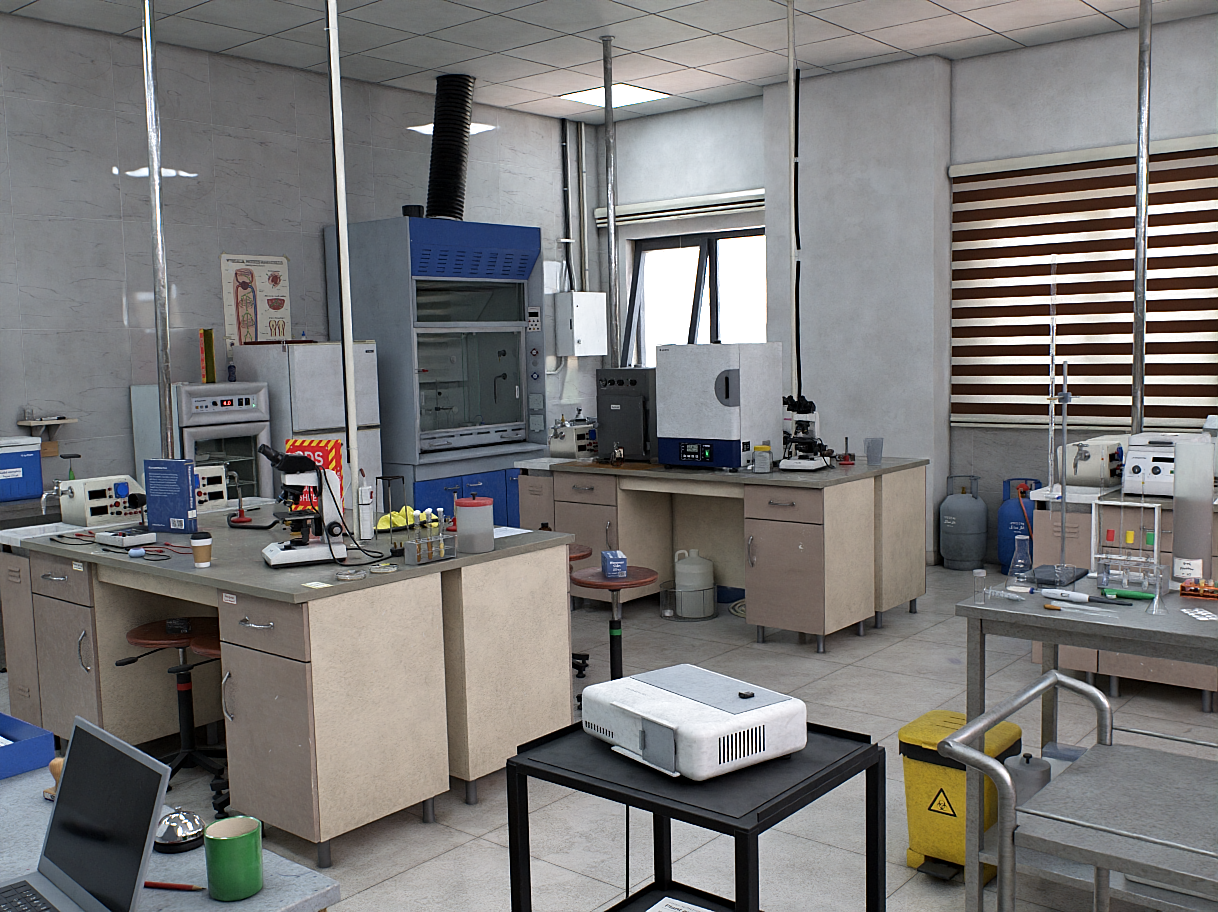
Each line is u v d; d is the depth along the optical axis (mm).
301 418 6715
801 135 8161
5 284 6138
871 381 7998
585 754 1881
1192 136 6826
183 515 4479
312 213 7575
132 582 4053
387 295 7284
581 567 6636
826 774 1741
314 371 6768
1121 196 7045
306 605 3373
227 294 7132
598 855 3545
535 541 4108
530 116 9061
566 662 4248
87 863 1642
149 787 1567
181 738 4276
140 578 4015
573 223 9495
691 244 9261
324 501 3814
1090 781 1797
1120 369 7138
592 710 1905
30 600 4503
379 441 7154
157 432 6481
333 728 3464
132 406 6628
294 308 7504
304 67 7413
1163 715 4687
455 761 3940
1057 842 1590
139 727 4362
